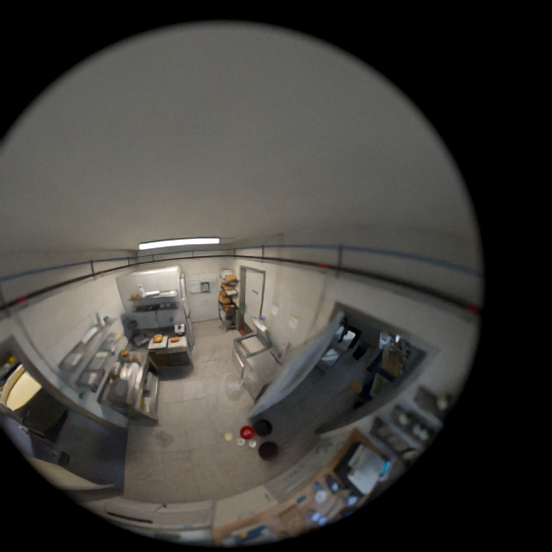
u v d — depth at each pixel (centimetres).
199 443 59.9
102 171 11.8
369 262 41.1
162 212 59.4
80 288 76.3
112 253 153.4
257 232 149.9
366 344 120.4
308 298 108.9
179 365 197.0
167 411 104.5
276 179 29.5
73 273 64.9
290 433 58.5
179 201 48.9
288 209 56.7
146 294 182.8
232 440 65.9
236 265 308.2
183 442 57.8
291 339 135.0
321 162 13.7
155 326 218.4
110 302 141.4
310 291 105.7
